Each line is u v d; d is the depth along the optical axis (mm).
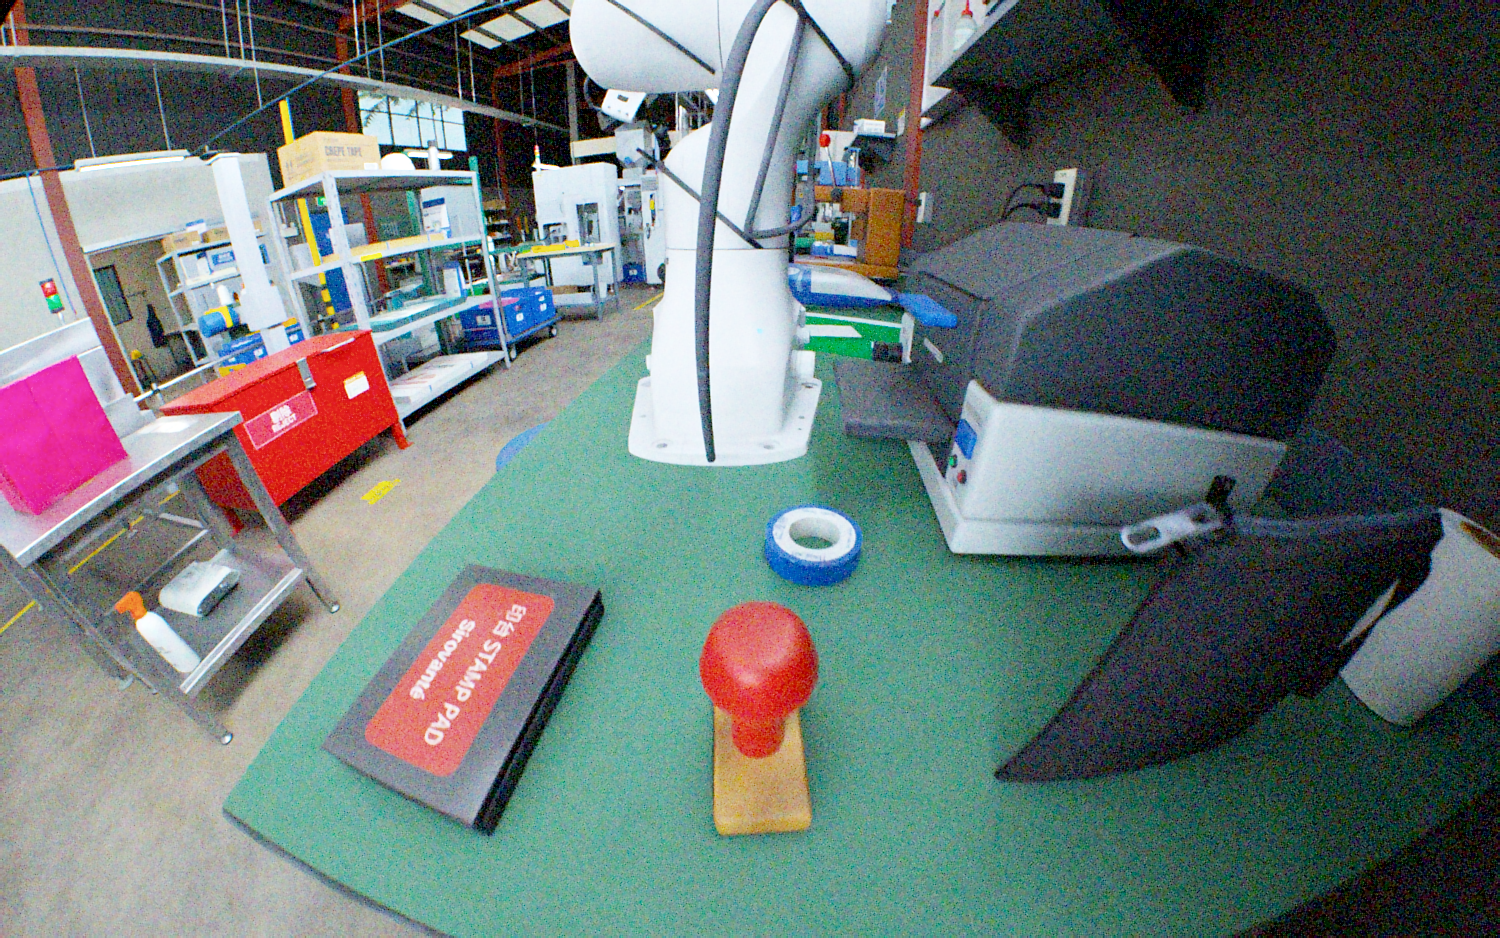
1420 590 102
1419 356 163
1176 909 84
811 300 784
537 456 327
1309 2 153
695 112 6896
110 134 1669
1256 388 156
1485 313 105
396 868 97
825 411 402
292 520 1461
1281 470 281
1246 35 237
